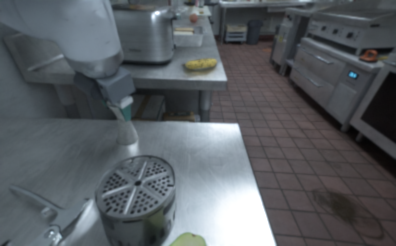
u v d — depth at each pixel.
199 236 0.261
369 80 1.713
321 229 1.218
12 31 0.714
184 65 0.848
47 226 0.292
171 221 0.269
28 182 0.354
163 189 0.253
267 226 0.292
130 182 0.261
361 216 1.302
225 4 4.853
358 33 1.888
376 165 1.674
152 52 0.820
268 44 5.391
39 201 0.303
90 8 0.242
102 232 0.282
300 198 1.379
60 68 0.767
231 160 0.400
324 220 1.264
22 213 0.309
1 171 0.375
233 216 0.302
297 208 1.317
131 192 0.249
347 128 2.009
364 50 2.085
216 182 0.353
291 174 1.551
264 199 1.358
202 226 0.289
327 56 2.188
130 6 0.862
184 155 0.409
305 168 1.609
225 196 0.330
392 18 1.773
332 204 1.355
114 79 0.314
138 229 0.230
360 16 2.006
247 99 2.630
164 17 0.791
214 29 5.822
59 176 0.363
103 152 0.414
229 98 2.649
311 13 2.580
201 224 0.291
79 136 0.458
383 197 1.430
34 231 0.287
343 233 1.210
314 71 2.388
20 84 0.736
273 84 3.074
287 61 3.182
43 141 0.443
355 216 1.298
